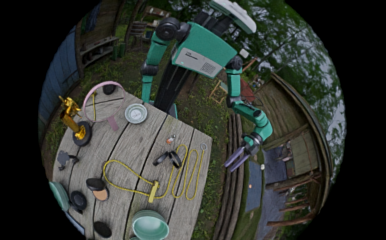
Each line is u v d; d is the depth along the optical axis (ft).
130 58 4.500
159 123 1.294
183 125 1.492
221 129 5.870
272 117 9.023
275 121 8.416
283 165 14.374
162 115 1.377
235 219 2.229
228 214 2.629
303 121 4.647
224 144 5.401
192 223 0.794
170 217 0.748
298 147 4.459
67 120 0.276
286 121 6.880
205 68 1.301
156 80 4.924
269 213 4.794
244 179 3.404
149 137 1.130
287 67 28.750
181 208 0.873
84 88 2.117
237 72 1.406
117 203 0.537
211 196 3.449
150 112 1.291
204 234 2.188
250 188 3.319
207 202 3.214
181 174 1.146
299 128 4.785
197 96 6.142
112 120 0.733
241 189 3.109
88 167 0.515
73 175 0.301
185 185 1.065
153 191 0.777
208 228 2.452
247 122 5.871
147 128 1.167
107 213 0.376
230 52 1.036
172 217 0.754
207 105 6.248
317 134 2.495
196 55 1.059
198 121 5.131
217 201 3.431
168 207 0.813
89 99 0.337
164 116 1.387
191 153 1.337
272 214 5.011
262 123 0.942
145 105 1.294
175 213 0.802
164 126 1.313
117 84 0.497
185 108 5.065
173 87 2.292
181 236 0.609
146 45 6.292
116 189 0.623
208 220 2.715
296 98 5.495
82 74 1.886
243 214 2.269
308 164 2.746
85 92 2.232
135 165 0.885
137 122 1.052
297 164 3.891
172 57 1.129
